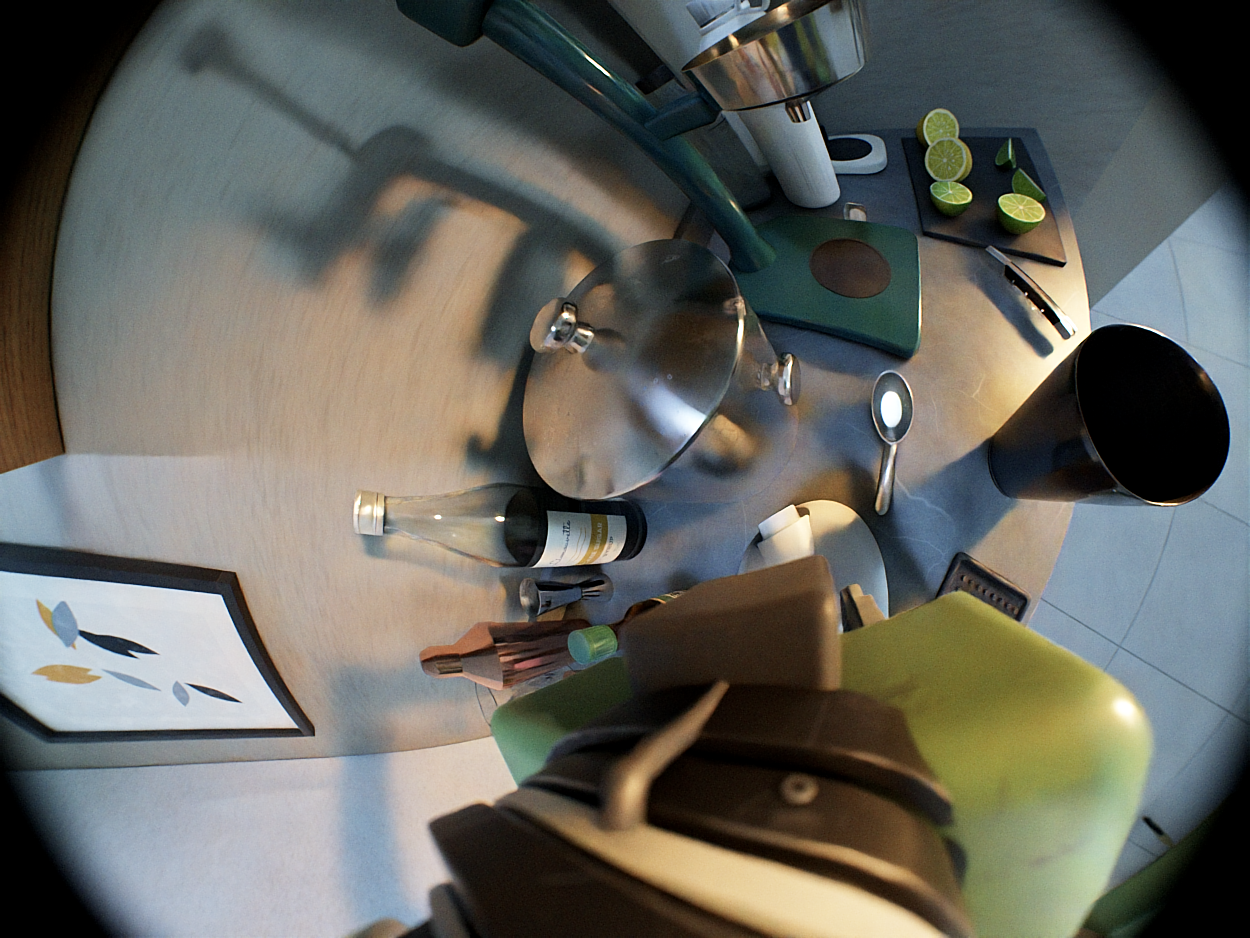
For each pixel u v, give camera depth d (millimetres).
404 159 83
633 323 134
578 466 158
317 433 149
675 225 297
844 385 206
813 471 224
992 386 89
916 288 123
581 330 146
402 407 205
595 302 158
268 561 122
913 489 155
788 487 240
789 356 120
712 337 113
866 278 159
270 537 124
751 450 165
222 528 76
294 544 148
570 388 160
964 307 97
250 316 60
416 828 150
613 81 59
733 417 128
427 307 182
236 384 70
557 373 172
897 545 160
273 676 106
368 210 93
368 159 62
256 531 110
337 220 79
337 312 124
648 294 131
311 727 143
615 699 51
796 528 168
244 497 96
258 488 108
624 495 144
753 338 120
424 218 133
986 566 87
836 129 136
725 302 110
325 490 168
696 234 299
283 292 76
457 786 290
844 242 168
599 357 146
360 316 142
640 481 134
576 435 157
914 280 122
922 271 124
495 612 362
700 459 137
